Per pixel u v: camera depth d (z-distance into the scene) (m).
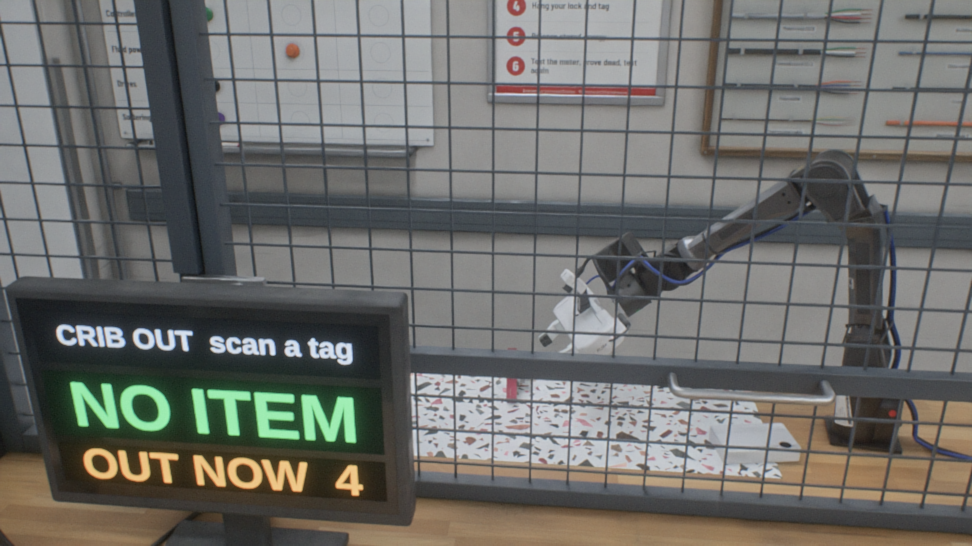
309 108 2.603
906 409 1.349
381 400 0.864
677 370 1.022
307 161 2.680
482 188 2.649
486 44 2.486
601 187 2.606
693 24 2.402
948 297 2.614
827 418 1.035
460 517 1.097
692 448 1.245
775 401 0.973
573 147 2.570
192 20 0.931
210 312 0.849
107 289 0.858
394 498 0.908
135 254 2.870
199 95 0.961
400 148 2.624
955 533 1.067
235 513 0.941
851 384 1.004
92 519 1.094
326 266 2.808
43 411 0.917
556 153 2.582
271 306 0.839
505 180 2.631
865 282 1.176
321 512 0.927
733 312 2.710
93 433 0.920
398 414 0.869
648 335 1.020
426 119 2.575
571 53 2.462
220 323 0.851
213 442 0.906
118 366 0.885
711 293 2.694
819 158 1.165
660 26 2.405
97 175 2.778
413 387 1.415
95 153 2.750
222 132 2.662
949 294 2.610
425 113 2.569
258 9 2.509
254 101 2.614
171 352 0.870
